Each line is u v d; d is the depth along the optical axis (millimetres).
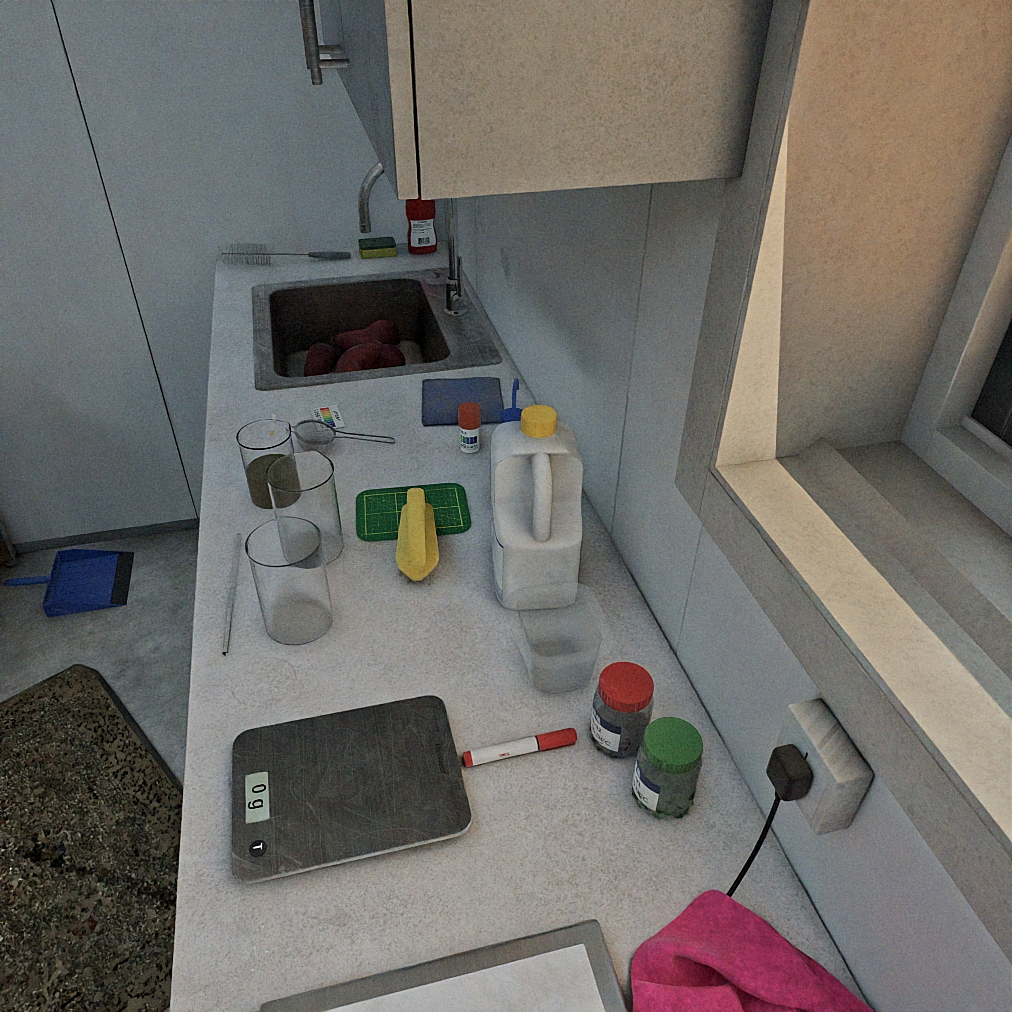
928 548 758
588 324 1242
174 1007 747
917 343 854
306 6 884
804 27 635
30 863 1786
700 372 886
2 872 1768
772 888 837
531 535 1080
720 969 739
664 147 715
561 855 864
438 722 973
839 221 744
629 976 770
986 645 682
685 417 939
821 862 803
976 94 703
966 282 807
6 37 1809
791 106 669
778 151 691
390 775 916
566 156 699
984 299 790
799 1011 714
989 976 596
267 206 2153
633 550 1193
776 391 846
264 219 2171
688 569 1012
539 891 834
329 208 2194
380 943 793
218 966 775
